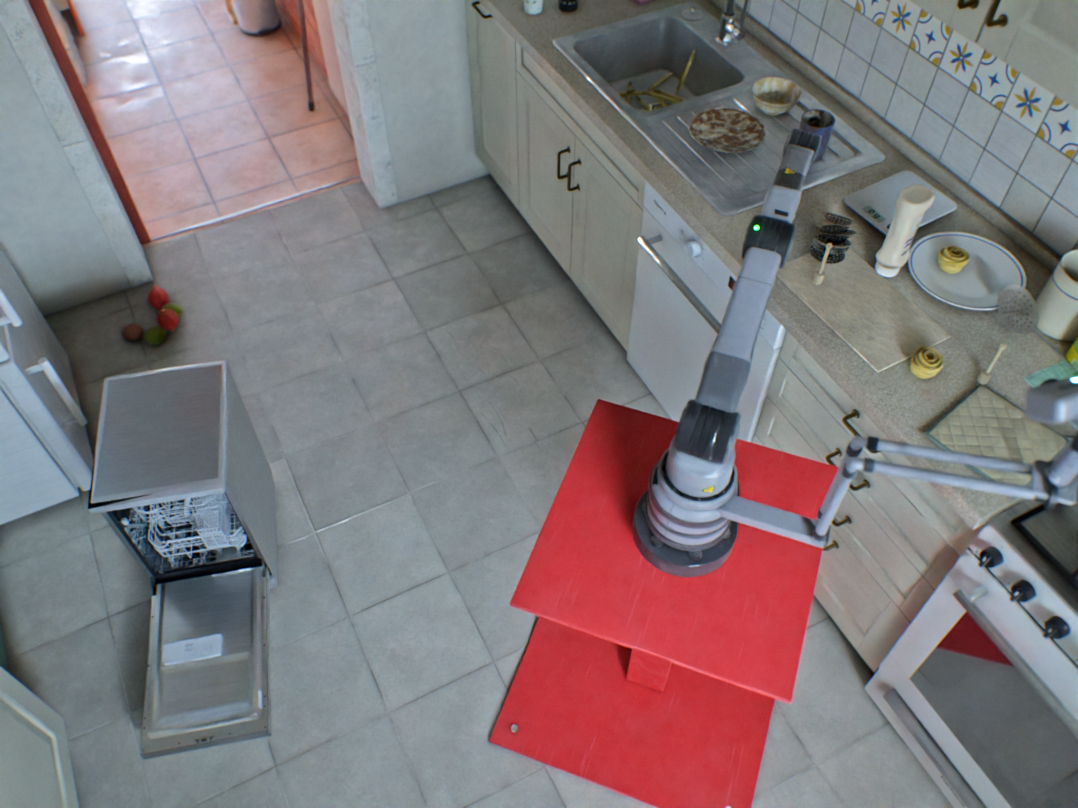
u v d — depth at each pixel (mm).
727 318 1551
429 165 3540
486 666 2403
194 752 2274
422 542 2640
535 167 3069
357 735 2295
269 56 4289
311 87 3912
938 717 2022
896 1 2153
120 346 3140
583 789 2206
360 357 3093
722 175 2259
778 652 1660
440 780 2224
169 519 2484
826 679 2369
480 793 2203
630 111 2425
